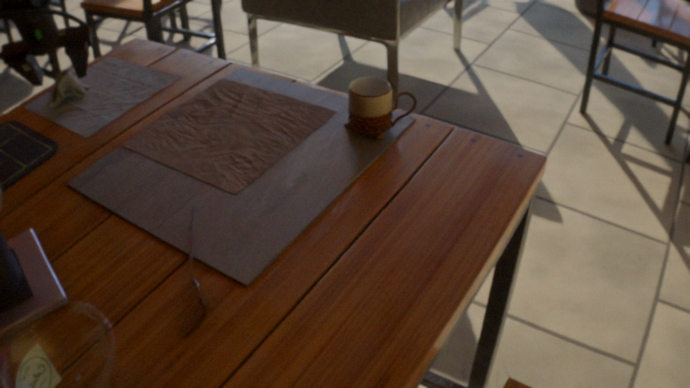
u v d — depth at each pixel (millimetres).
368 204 673
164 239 628
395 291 570
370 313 549
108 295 566
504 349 1364
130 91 905
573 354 1336
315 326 538
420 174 716
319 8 2093
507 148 757
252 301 562
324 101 851
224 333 531
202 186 700
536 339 1381
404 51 2643
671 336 1347
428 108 2242
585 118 2186
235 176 713
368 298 564
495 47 2684
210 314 549
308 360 507
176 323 539
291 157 743
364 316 546
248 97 864
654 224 1693
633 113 2222
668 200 1783
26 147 785
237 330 534
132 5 2020
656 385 1236
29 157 764
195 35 2448
